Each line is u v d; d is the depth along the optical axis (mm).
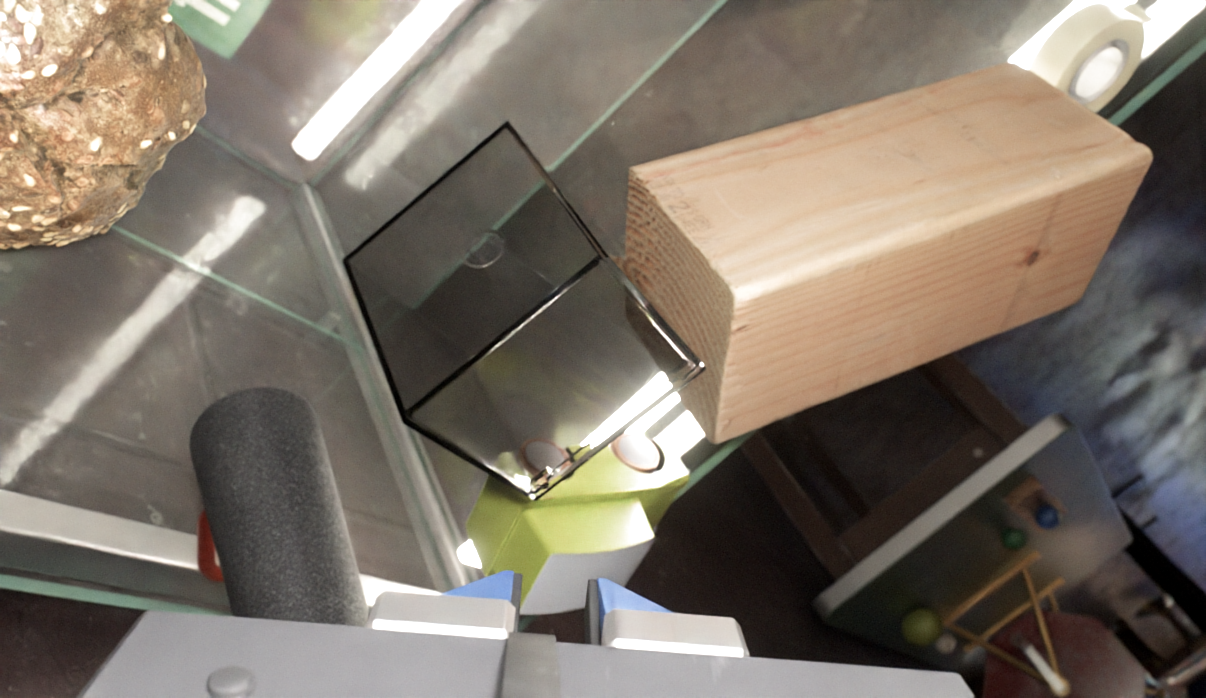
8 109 226
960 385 1547
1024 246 386
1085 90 458
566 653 141
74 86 235
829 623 1510
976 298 398
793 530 1956
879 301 365
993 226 366
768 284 329
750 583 1400
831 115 403
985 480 1421
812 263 335
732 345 341
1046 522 1497
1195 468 4917
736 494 1765
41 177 237
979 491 1420
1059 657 1689
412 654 137
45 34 222
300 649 135
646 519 470
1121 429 3938
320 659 134
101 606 451
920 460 3208
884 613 1606
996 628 2011
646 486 480
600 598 184
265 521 323
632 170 377
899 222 351
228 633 137
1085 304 2940
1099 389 3503
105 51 238
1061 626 1706
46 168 239
